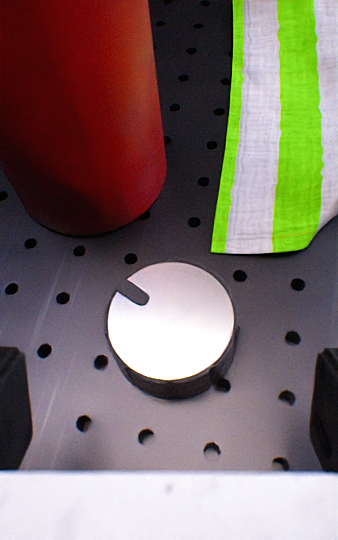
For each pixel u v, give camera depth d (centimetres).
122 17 14.1
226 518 5.6
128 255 21.6
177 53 28.3
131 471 16.9
